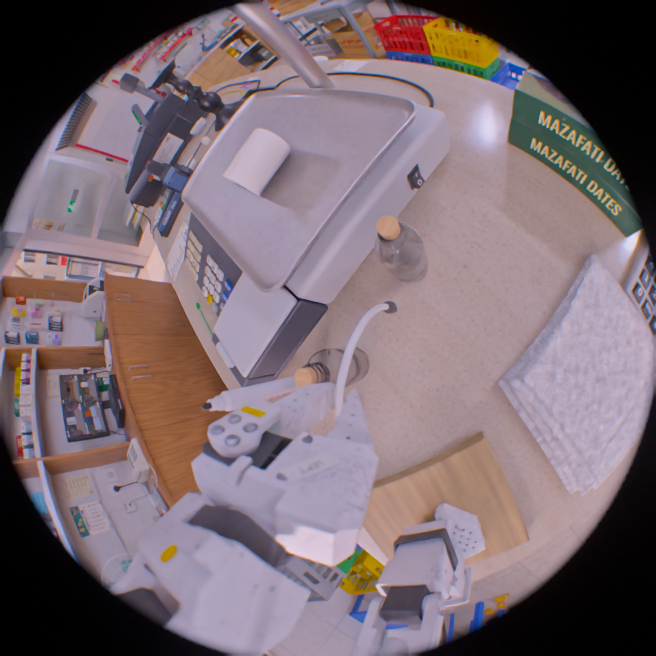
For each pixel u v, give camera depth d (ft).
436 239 0.694
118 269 9.118
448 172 0.653
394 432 0.756
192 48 3.746
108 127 2.278
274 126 0.704
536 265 0.520
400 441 0.743
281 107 0.696
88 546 1.143
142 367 3.883
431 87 0.625
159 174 1.638
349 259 0.710
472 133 0.578
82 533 1.235
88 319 4.430
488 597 1.886
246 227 0.730
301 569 2.314
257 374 0.826
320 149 0.590
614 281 0.316
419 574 0.310
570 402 0.414
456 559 0.357
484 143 0.561
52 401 2.346
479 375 0.623
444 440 0.666
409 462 0.720
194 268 1.192
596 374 0.364
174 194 1.512
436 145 0.538
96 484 2.143
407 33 1.928
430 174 0.688
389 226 0.451
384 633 0.191
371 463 0.248
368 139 0.512
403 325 0.754
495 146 0.540
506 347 0.580
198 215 0.867
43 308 3.167
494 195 0.575
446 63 2.133
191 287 1.414
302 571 2.286
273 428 0.341
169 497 2.359
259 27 0.262
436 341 0.699
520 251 0.547
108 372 3.895
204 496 0.213
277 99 0.717
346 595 2.866
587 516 1.299
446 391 0.676
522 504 0.474
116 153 2.937
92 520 1.566
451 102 0.594
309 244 0.564
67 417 2.090
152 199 2.022
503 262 0.582
